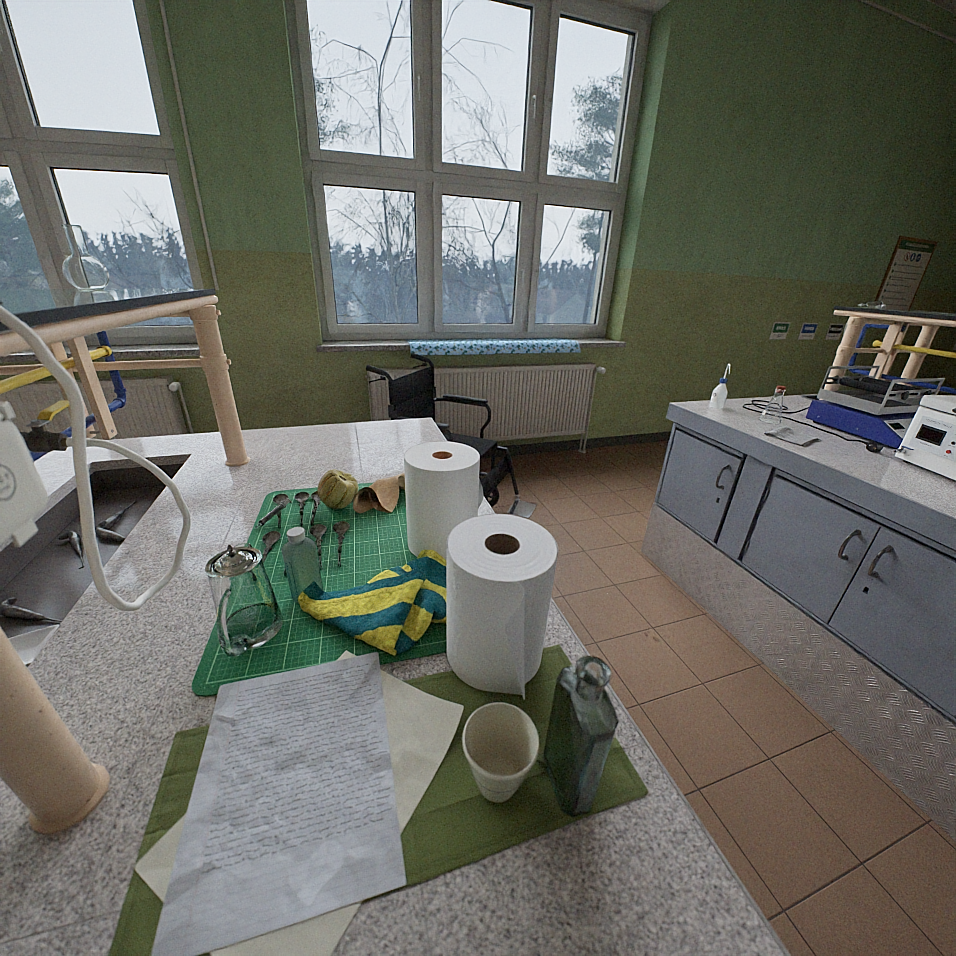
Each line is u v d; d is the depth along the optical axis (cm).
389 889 37.2
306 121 238.4
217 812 42.0
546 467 338.1
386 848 40.0
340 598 69.7
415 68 242.8
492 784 39.8
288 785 44.7
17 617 75.9
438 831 41.6
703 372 383.4
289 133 223.9
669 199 303.9
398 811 43.0
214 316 103.6
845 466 133.8
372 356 288.6
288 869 38.1
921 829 113.4
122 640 61.7
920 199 374.8
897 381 148.9
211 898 35.9
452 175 274.8
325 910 35.6
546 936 34.7
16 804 41.5
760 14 267.2
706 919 35.8
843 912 97.4
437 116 256.4
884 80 313.4
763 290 364.5
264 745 48.5
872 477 126.4
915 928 94.2
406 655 61.2
